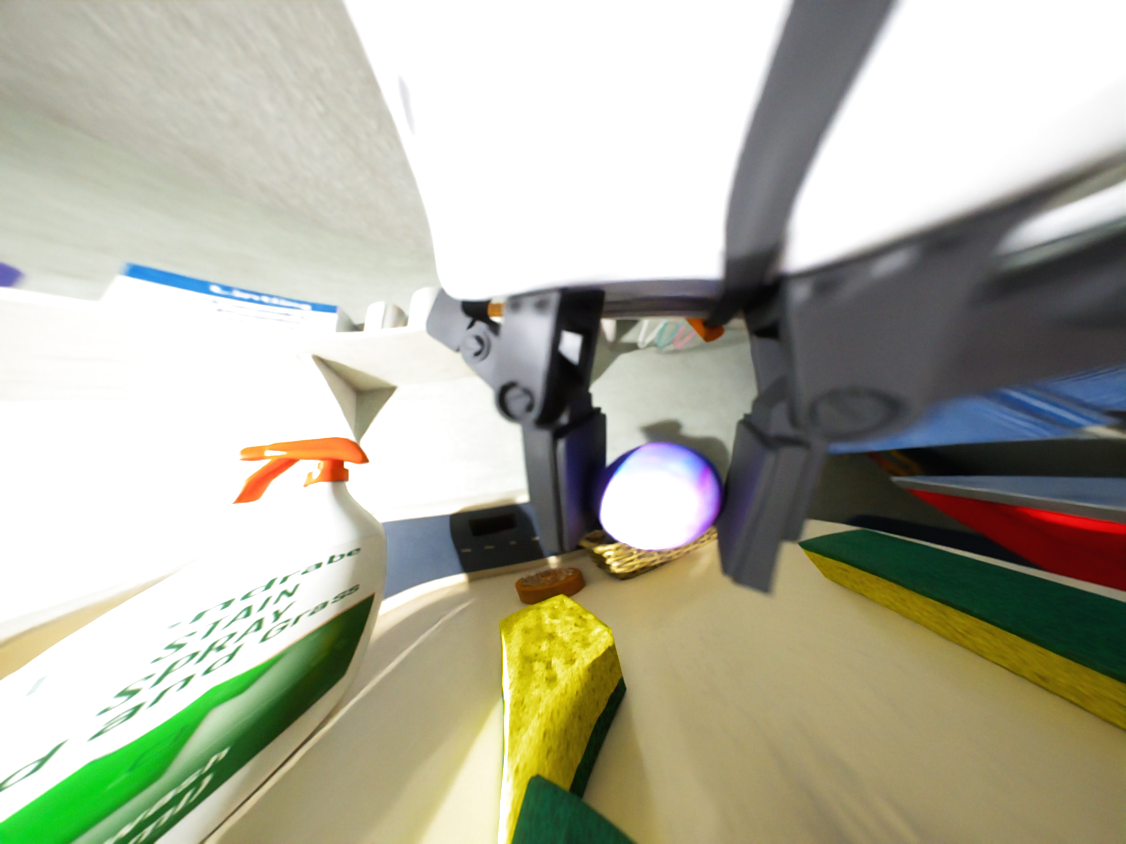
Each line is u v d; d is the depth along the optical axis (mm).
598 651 119
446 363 652
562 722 106
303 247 819
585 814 84
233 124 757
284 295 709
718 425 936
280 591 183
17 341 410
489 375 62
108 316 377
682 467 56
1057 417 634
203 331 394
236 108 743
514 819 96
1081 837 98
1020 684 122
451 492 592
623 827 98
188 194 794
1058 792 102
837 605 142
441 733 139
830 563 152
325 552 196
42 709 166
